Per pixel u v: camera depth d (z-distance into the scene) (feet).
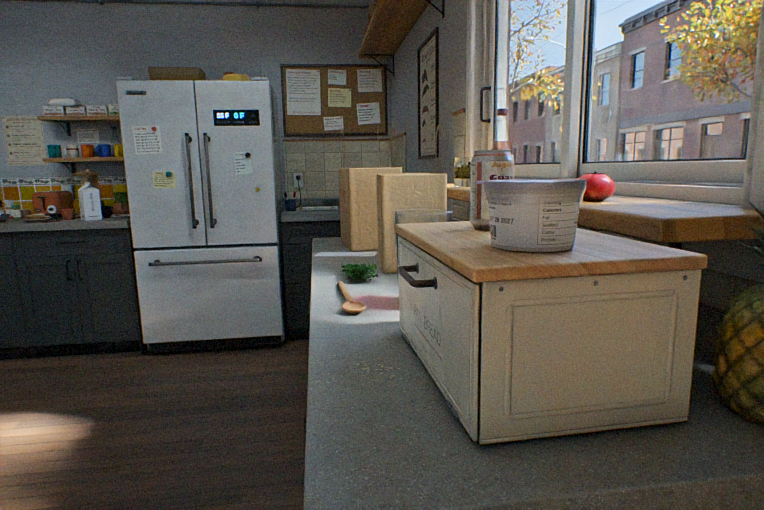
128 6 11.941
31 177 12.278
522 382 1.734
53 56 11.905
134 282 10.882
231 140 10.383
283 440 7.514
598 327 1.749
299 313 11.637
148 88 10.007
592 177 2.967
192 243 10.623
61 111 11.671
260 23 12.394
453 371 1.940
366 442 1.817
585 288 1.715
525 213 1.832
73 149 11.800
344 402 2.132
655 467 1.634
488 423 1.738
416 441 1.817
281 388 9.304
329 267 5.071
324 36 12.644
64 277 10.693
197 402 8.804
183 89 10.097
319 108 12.878
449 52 7.442
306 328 11.959
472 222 2.556
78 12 11.822
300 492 6.293
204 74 11.481
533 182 1.787
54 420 8.259
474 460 1.693
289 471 6.736
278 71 12.636
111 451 7.305
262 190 10.635
